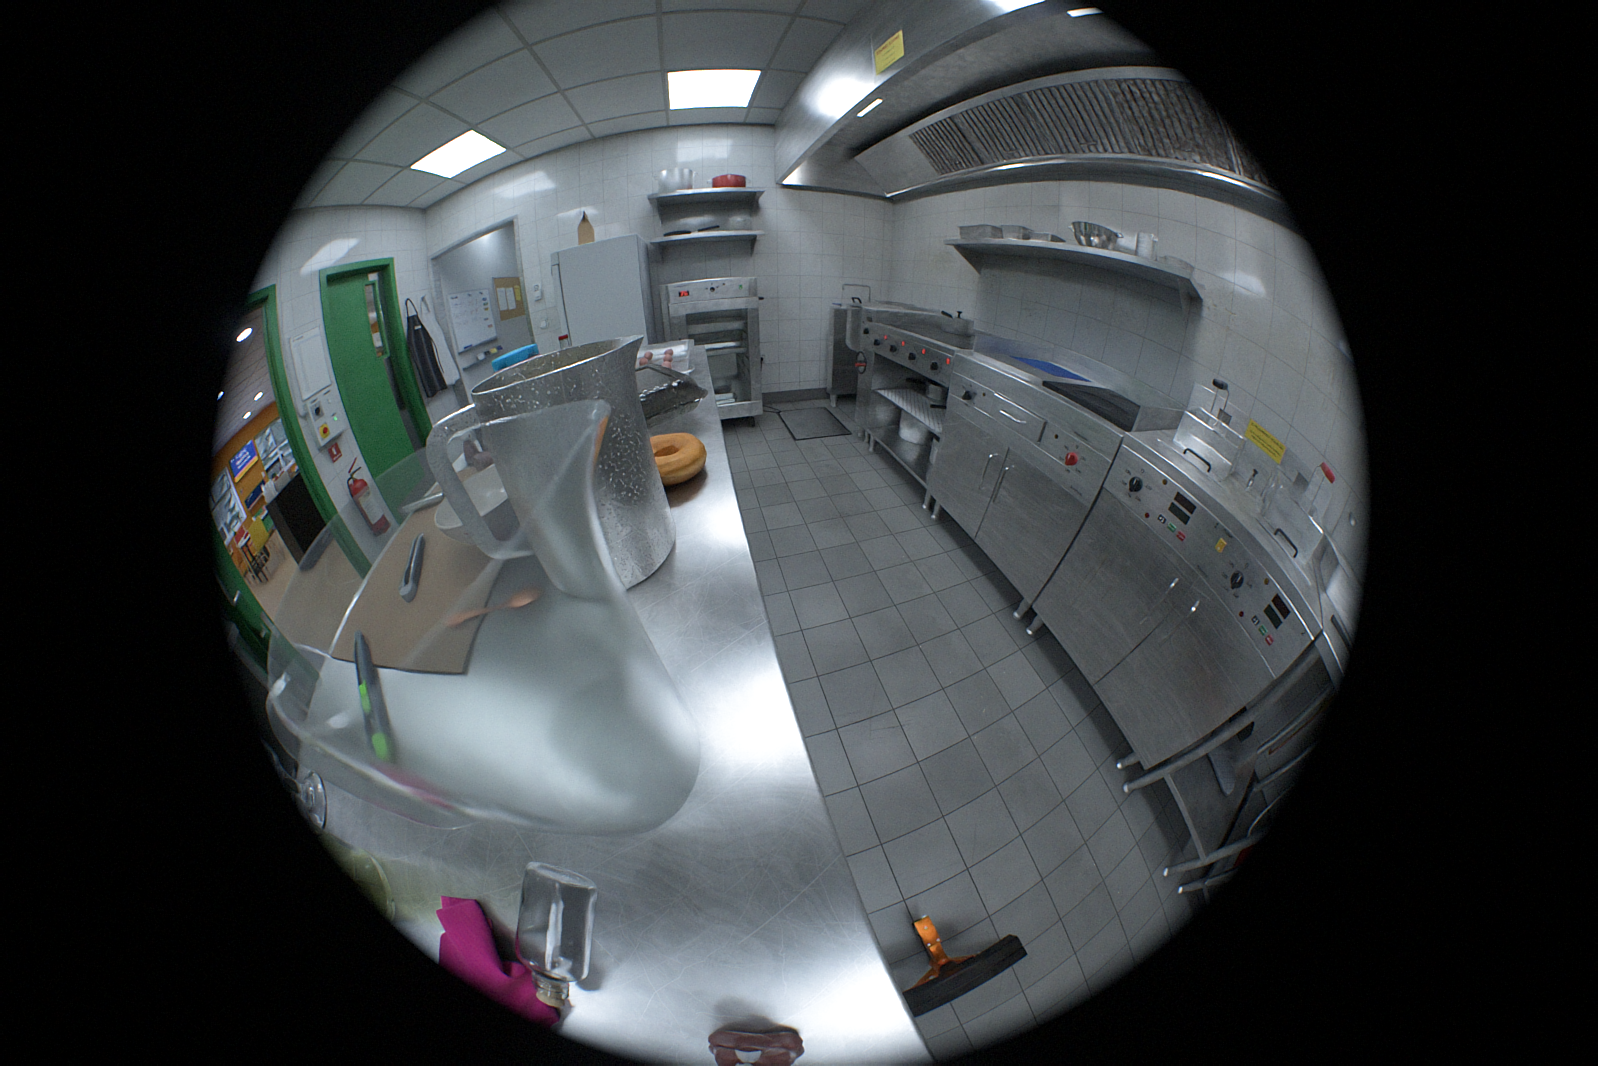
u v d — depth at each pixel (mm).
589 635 225
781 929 77
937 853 549
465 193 1120
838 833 640
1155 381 850
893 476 2101
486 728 145
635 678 201
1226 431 478
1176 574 492
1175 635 473
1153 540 569
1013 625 1172
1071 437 810
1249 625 238
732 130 1603
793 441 2498
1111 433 666
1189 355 641
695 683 202
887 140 1448
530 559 287
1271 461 334
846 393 3053
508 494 200
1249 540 269
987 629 1173
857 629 1220
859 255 2508
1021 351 1308
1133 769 540
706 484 396
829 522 1739
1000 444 1137
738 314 2477
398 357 1314
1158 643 526
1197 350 594
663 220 1966
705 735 173
